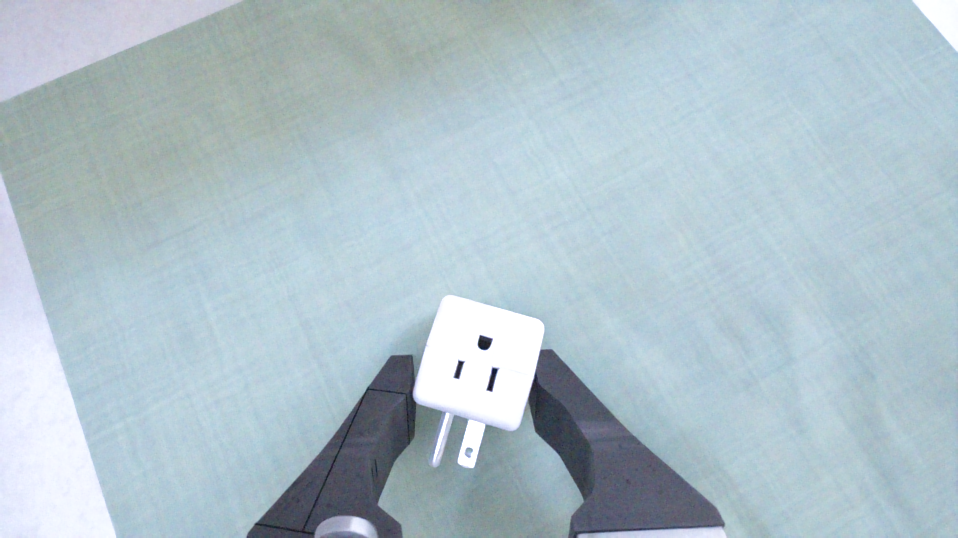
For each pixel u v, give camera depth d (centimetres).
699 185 25.1
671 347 23.2
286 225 24.8
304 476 15.5
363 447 16.4
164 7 28.0
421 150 25.7
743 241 24.4
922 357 23.0
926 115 26.0
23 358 23.4
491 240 24.5
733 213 24.8
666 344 23.2
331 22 27.6
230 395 22.8
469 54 27.1
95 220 24.9
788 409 22.5
